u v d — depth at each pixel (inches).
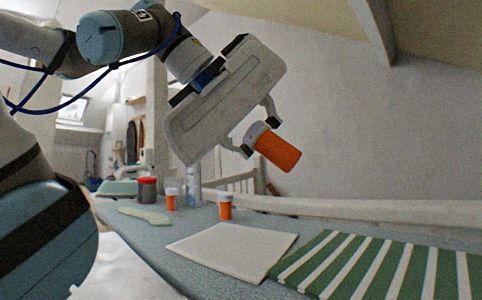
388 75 32.29
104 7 97.90
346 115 39.02
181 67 10.78
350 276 5.45
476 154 15.61
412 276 4.06
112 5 96.63
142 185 26.28
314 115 46.60
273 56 10.53
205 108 10.24
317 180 39.98
